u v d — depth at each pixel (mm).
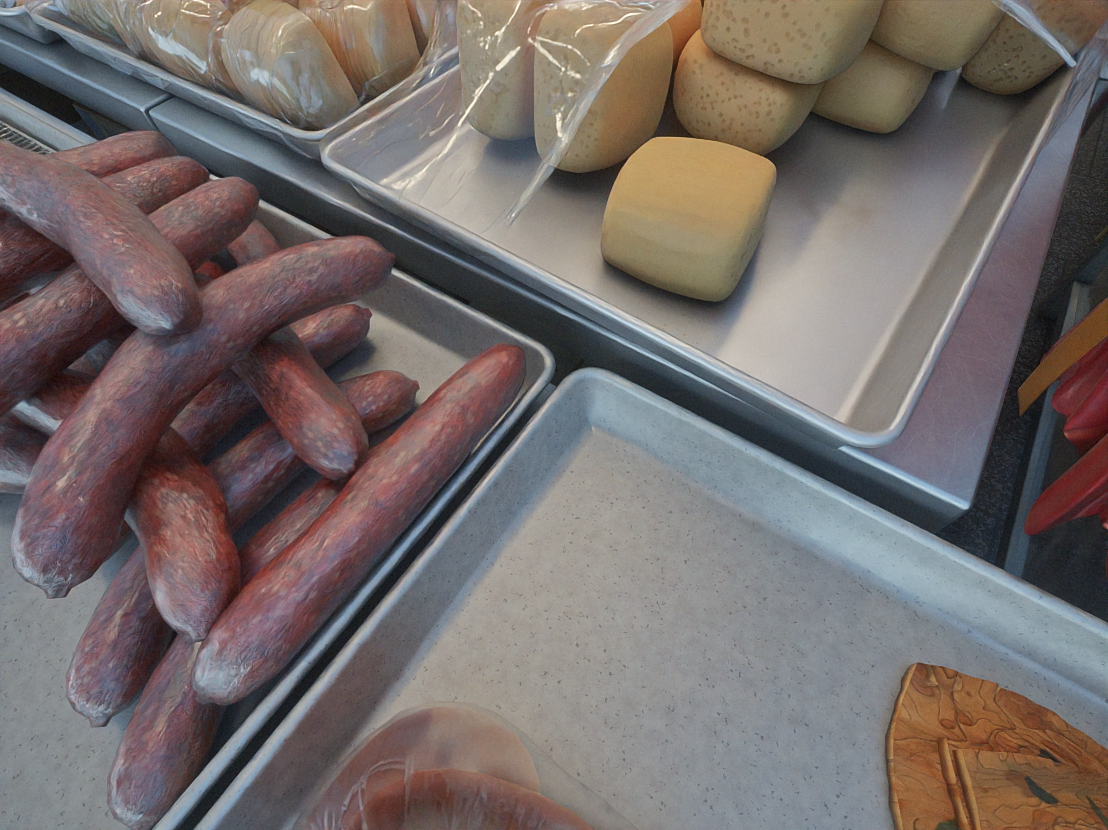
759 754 263
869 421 282
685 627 295
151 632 277
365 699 271
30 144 516
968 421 306
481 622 299
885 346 331
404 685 283
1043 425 981
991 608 279
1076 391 520
